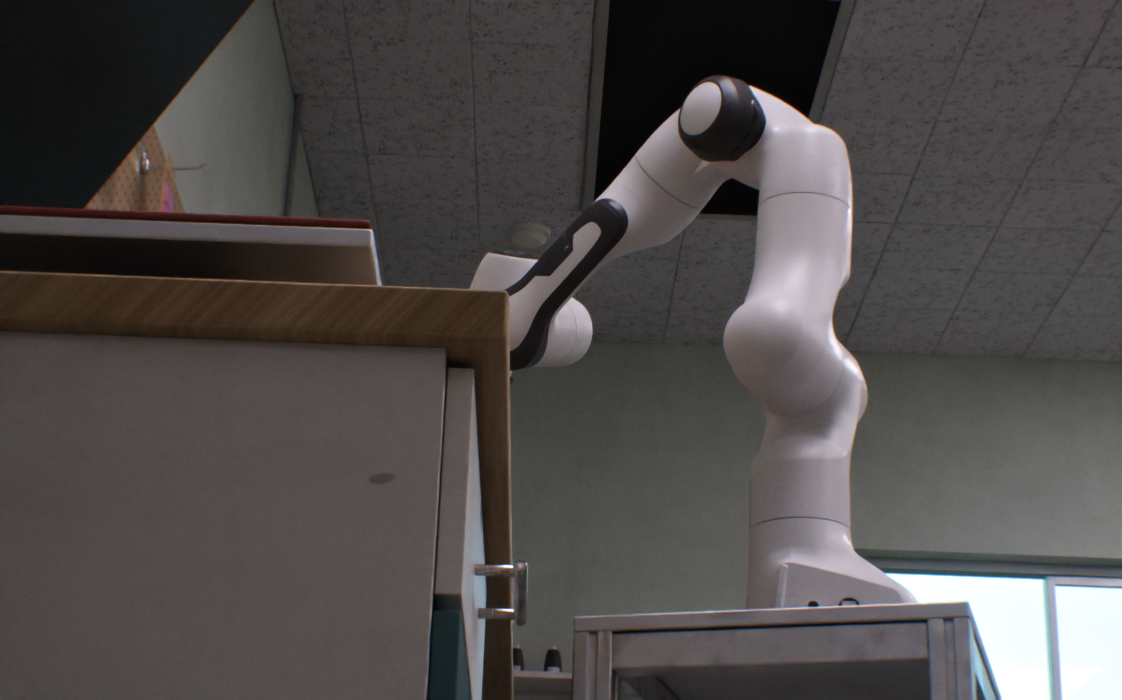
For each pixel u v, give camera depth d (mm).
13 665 1185
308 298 1259
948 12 4550
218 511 1224
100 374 1257
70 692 1180
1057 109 4952
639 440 6354
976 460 6353
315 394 1255
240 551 1215
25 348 1263
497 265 2559
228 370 1260
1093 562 6291
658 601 6152
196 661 1188
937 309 6145
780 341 2086
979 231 5616
